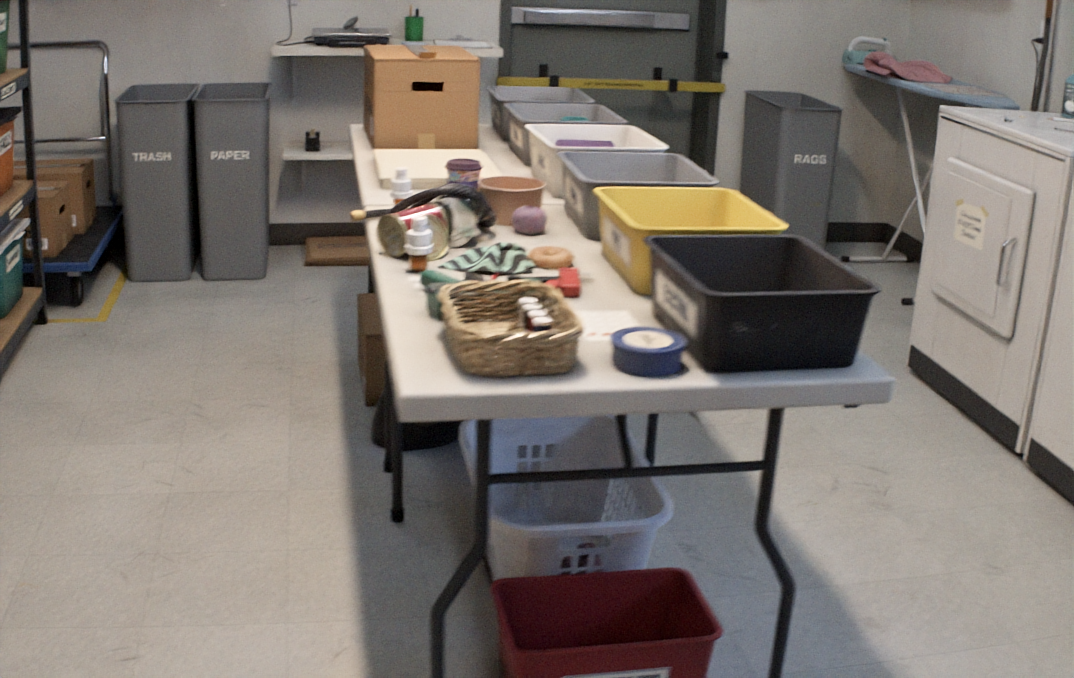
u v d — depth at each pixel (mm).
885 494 3044
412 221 2161
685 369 1767
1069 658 2312
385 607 2443
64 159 4549
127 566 2521
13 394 3391
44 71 4650
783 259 2051
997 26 4563
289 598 2451
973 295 3431
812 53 5272
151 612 2356
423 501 2910
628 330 1805
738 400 1729
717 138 5322
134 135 4310
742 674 2264
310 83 4895
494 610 2455
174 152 4364
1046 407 3098
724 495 3012
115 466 2986
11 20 4551
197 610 2379
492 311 1955
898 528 2864
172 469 2993
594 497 2807
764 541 1965
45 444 3081
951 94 4330
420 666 2248
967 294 3466
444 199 2330
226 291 4446
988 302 3348
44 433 3147
